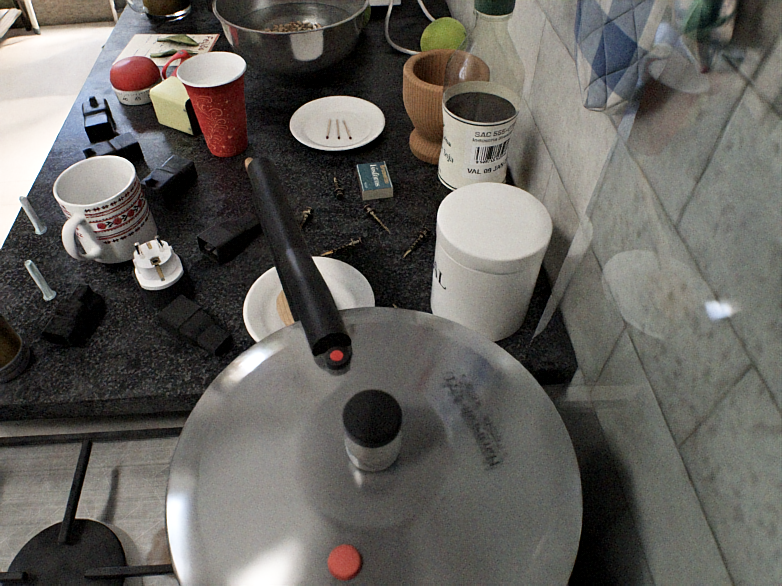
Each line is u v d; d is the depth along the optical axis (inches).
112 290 22.79
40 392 19.70
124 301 22.42
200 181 27.26
